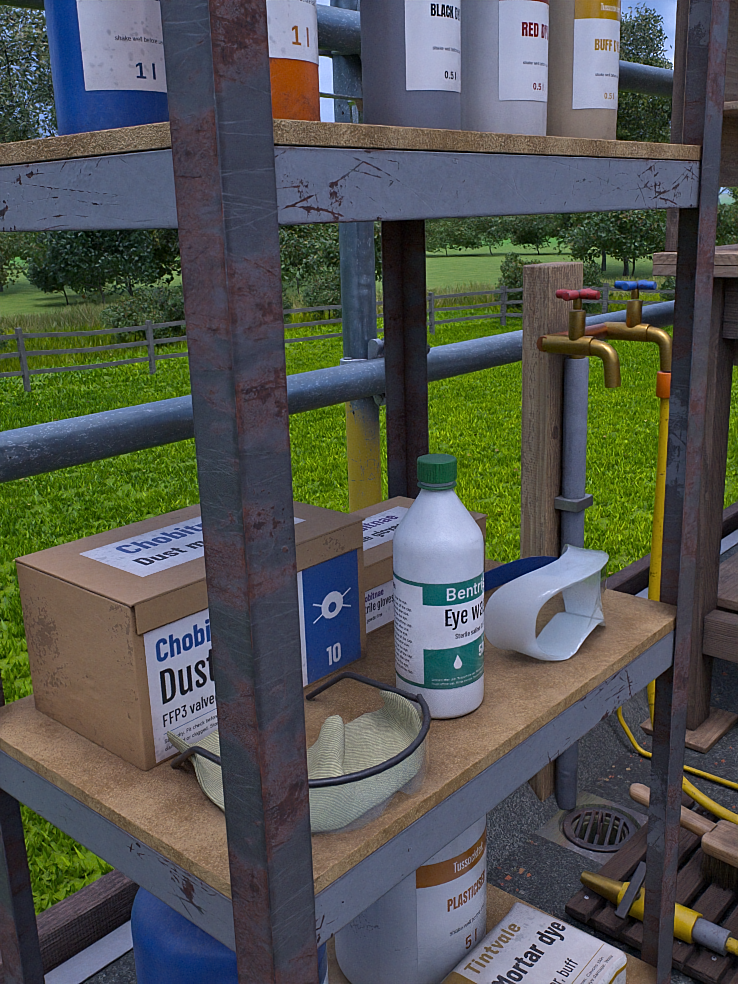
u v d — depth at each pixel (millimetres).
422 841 667
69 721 763
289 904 565
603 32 784
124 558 756
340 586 831
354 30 1175
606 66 792
